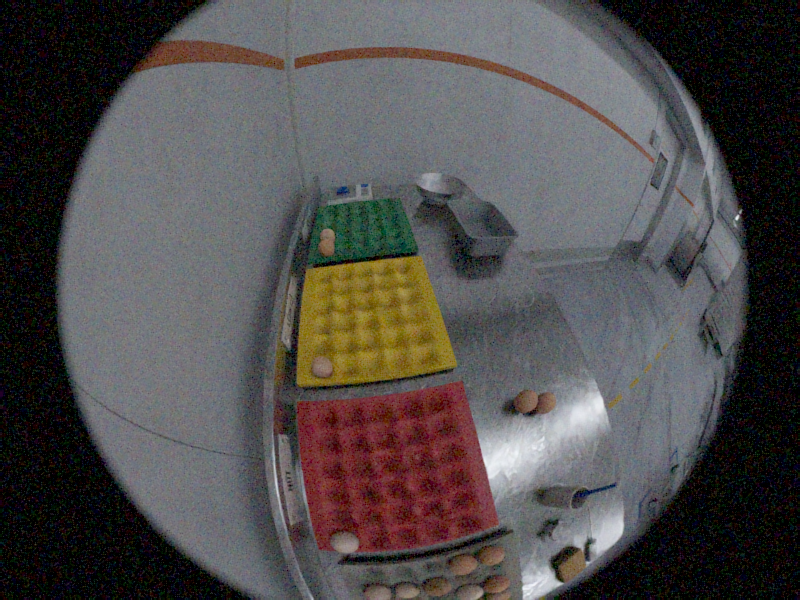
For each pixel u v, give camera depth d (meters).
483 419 0.350
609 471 0.206
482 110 0.773
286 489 0.202
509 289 0.556
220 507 0.117
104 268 0.064
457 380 0.404
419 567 0.139
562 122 0.787
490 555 0.129
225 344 0.309
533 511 0.204
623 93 0.482
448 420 0.338
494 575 0.100
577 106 0.685
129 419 0.058
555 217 1.327
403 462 0.287
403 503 0.236
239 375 0.331
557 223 1.373
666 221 1.539
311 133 0.756
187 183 0.206
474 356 0.437
